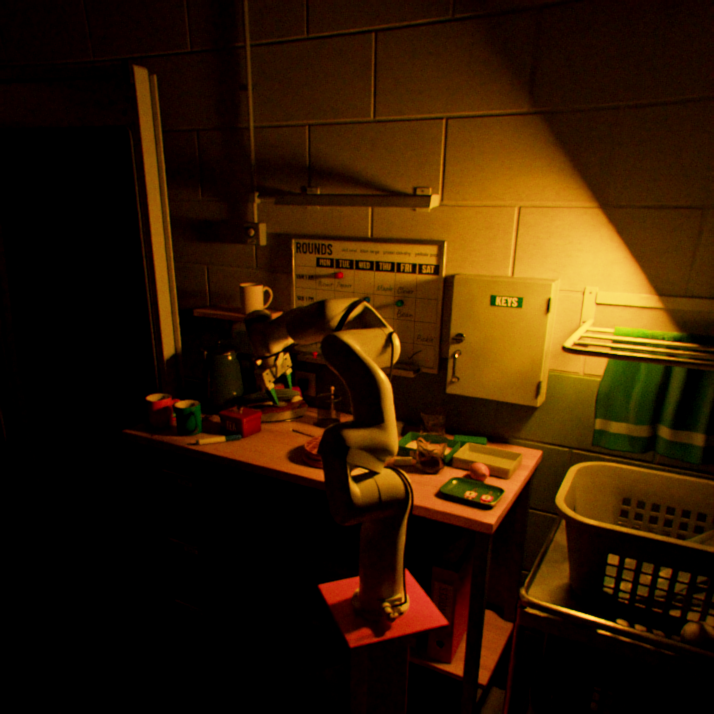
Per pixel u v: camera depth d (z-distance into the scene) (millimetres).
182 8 2001
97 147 2021
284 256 2095
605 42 1490
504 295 1701
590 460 1805
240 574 1958
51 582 2689
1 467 2812
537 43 1557
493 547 2047
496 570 2068
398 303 1905
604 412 1604
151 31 2081
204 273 2283
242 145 2044
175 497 1991
